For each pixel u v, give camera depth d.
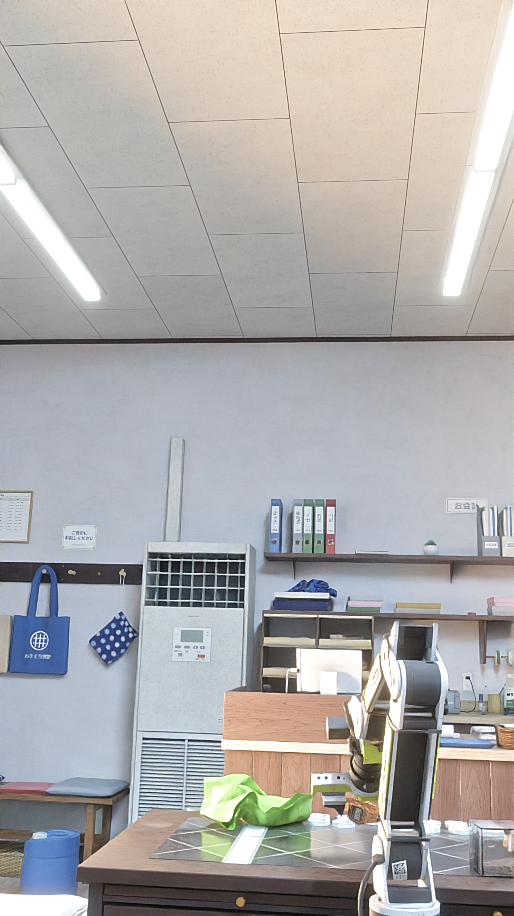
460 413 5.284
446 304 4.900
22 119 3.281
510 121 3.169
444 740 3.112
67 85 3.073
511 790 2.900
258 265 4.472
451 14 2.678
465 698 4.925
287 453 5.338
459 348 5.373
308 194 3.761
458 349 5.372
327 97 3.098
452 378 5.336
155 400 5.499
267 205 3.864
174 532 5.225
